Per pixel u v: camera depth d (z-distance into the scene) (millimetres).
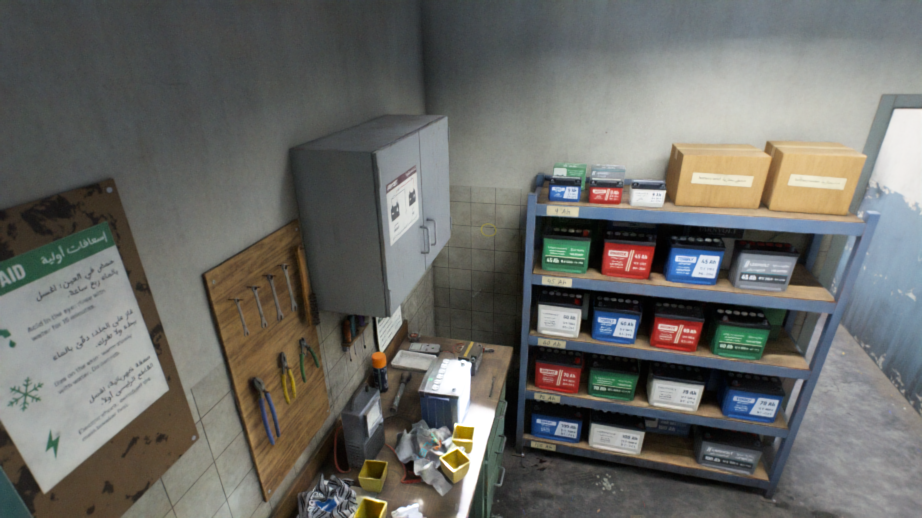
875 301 3931
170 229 1104
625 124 2508
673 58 2329
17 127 789
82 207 897
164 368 1117
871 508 2680
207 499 1308
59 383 887
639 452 2869
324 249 1638
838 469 2924
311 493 1672
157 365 1096
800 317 2703
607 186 2270
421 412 2050
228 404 1354
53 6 824
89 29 886
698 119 2413
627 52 2367
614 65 2406
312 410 1787
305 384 1721
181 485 1212
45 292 848
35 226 823
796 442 3124
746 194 2181
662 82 2384
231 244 1304
